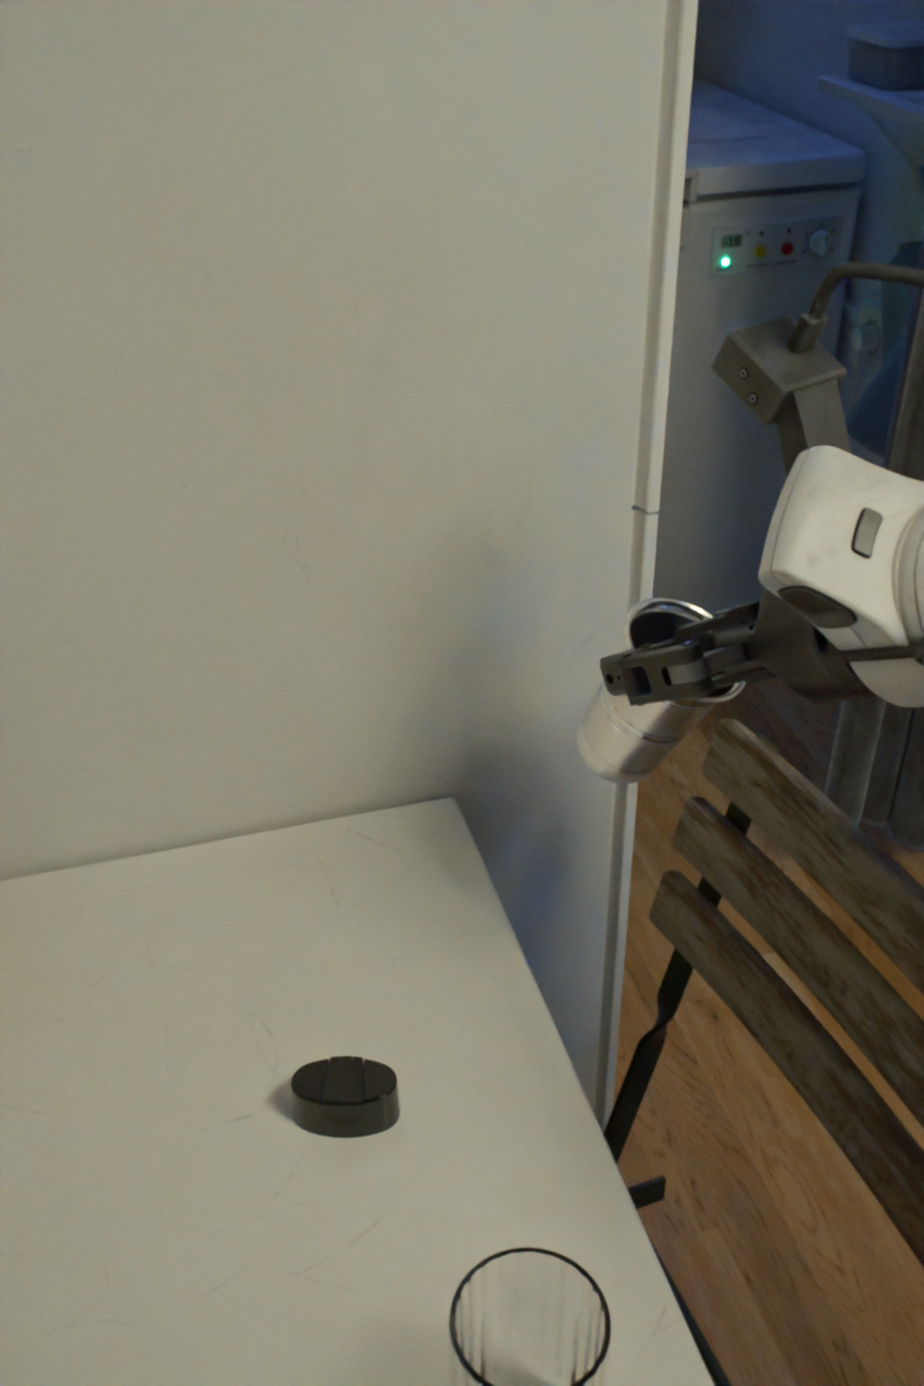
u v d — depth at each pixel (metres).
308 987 0.830
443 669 0.926
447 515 0.860
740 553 2.226
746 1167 1.500
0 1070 0.781
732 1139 1.531
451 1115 0.750
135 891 0.904
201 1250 0.684
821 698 0.633
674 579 2.219
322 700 0.913
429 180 0.742
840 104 1.990
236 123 0.700
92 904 0.894
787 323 0.621
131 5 0.658
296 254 0.745
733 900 0.831
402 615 0.893
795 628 0.610
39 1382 0.629
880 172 1.920
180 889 0.905
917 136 1.823
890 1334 1.338
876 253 1.963
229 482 0.808
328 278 0.757
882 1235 1.428
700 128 2.028
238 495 0.814
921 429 1.403
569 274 0.794
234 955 0.854
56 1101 0.762
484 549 0.882
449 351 0.800
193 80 0.683
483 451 0.842
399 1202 0.705
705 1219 1.447
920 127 1.568
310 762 0.938
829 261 1.973
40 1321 0.654
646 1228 1.439
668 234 0.798
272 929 0.872
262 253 0.739
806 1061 0.780
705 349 2.002
